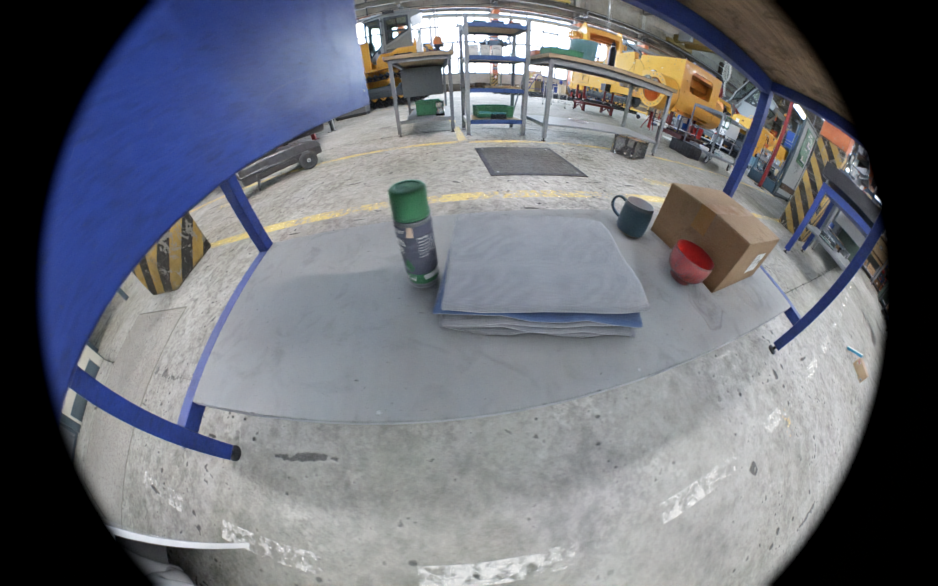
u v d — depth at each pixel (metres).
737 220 0.361
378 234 0.600
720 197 0.457
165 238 0.672
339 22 0.182
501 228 0.457
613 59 1.372
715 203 0.414
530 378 0.332
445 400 0.316
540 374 0.335
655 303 0.411
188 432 0.239
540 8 8.700
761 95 0.259
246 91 0.087
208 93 0.059
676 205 0.482
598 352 0.351
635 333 0.368
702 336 0.344
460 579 0.235
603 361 0.339
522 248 0.414
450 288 0.354
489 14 8.532
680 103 2.340
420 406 0.310
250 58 0.078
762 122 0.314
